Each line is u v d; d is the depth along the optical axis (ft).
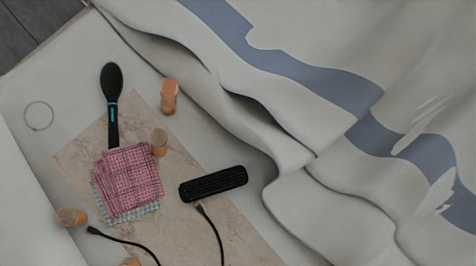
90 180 2.673
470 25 2.658
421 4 2.355
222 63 2.616
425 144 2.343
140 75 2.704
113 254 2.656
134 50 2.696
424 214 2.597
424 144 2.347
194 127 2.689
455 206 2.637
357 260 2.316
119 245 2.659
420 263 2.591
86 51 2.702
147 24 2.636
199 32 2.648
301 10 2.705
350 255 2.341
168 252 2.652
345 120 2.364
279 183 2.585
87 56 2.704
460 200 2.637
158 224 2.660
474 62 2.664
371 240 2.290
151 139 2.303
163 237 2.656
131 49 2.714
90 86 2.704
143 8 2.675
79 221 2.508
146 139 2.683
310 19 2.701
